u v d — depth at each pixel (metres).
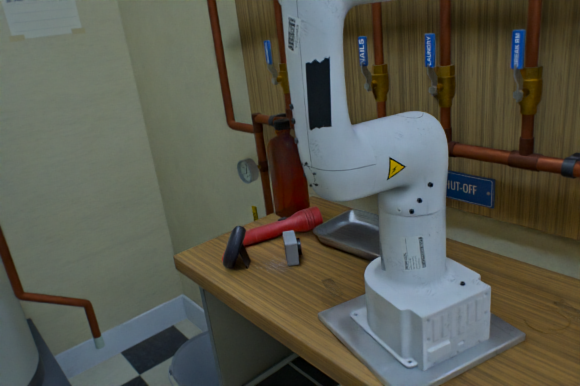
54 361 1.458
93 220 1.797
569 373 0.549
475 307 0.572
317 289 0.769
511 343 0.594
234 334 1.056
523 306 0.670
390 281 0.598
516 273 0.747
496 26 0.694
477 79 0.741
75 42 1.636
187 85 1.492
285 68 1.020
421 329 0.542
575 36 0.621
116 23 1.708
